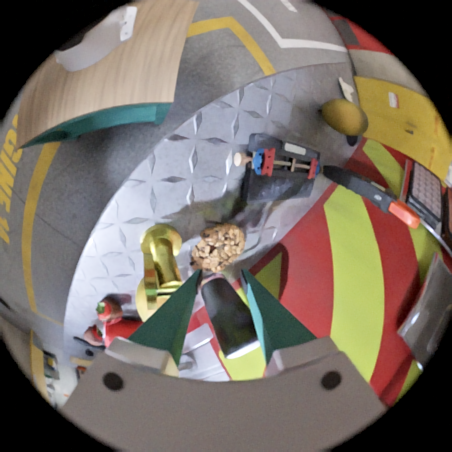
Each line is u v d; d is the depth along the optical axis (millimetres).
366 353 80
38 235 339
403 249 112
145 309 132
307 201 264
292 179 189
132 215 133
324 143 195
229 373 188
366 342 93
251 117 127
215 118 115
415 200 90
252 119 129
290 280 240
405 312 62
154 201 137
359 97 662
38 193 270
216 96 482
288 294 228
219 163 146
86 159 382
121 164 488
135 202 128
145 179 121
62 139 194
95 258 132
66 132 196
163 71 139
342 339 126
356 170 245
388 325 79
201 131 118
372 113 678
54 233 416
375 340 83
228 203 180
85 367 374
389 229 148
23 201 201
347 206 232
